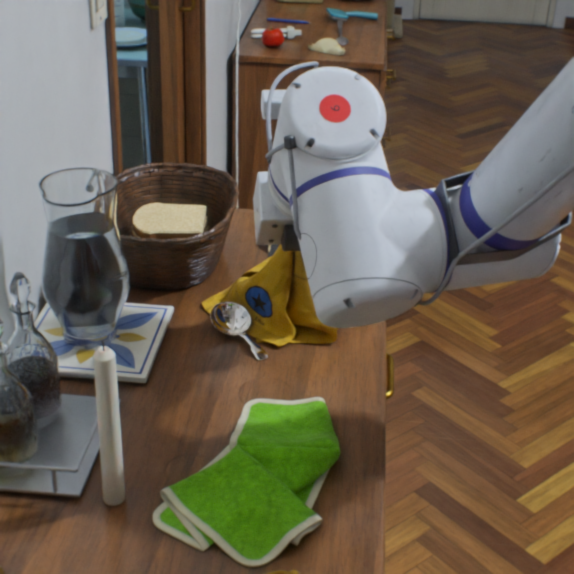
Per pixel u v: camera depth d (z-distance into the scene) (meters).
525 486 2.228
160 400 1.054
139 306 1.206
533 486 2.229
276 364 1.124
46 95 1.218
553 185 0.689
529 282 3.104
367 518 0.902
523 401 2.524
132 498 0.915
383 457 0.983
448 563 2.005
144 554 0.852
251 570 0.840
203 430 1.010
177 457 0.970
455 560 2.014
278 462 0.934
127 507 0.904
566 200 0.773
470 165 3.984
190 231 1.297
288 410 1.040
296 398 1.066
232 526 0.872
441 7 6.137
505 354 2.721
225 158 2.897
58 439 0.976
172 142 2.345
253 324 1.193
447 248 0.873
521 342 2.781
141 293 1.259
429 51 5.517
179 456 0.972
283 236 1.075
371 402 1.065
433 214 0.875
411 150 4.112
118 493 0.899
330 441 0.952
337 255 0.850
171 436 0.999
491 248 0.867
